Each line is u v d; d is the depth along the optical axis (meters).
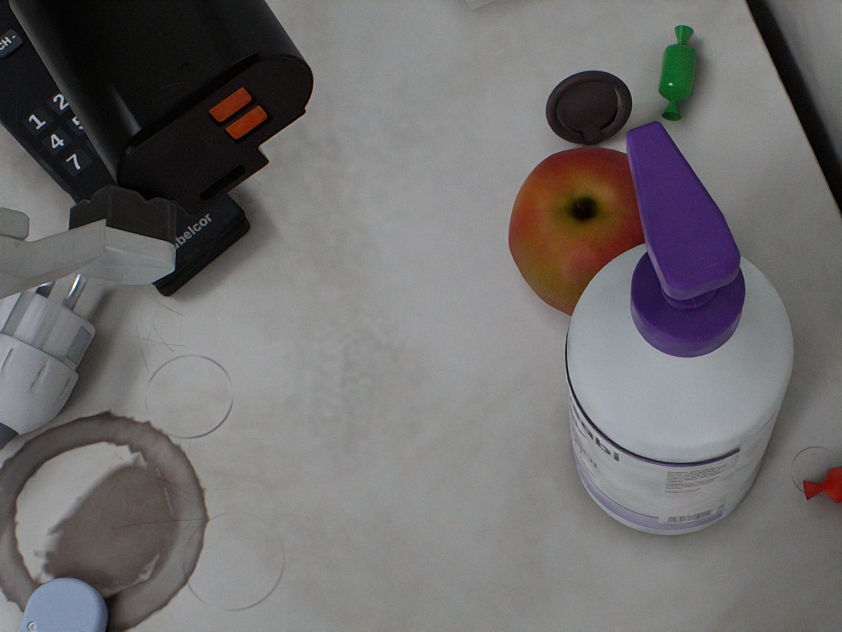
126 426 0.670
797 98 0.753
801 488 0.672
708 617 0.659
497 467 0.670
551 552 0.663
